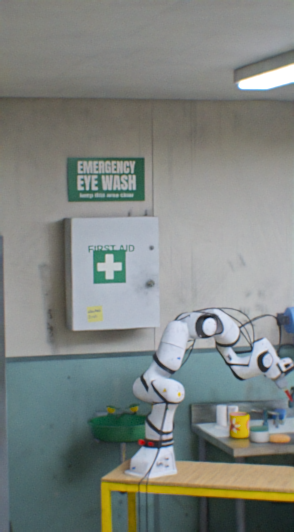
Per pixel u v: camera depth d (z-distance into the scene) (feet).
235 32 10.806
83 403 17.400
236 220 17.907
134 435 16.306
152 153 17.494
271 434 16.934
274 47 11.870
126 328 17.523
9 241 16.969
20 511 17.228
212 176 17.763
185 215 17.679
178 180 17.619
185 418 17.852
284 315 17.930
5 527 10.686
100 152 17.266
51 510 17.355
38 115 16.985
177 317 16.121
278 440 16.288
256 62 13.106
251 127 17.891
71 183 17.142
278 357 18.216
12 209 16.956
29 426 17.195
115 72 13.927
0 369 10.594
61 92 16.287
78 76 14.309
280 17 9.969
